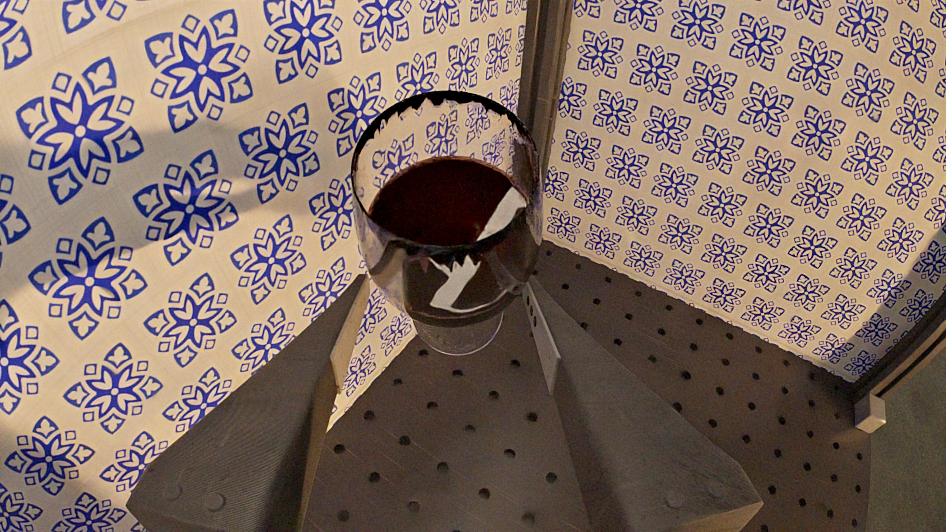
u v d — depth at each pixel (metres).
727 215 0.425
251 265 0.225
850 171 0.305
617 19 0.367
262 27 0.165
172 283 0.178
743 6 0.287
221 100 0.165
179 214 0.169
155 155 0.146
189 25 0.132
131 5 0.104
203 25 0.138
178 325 0.190
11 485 0.090
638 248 0.530
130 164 0.136
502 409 0.415
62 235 0.115
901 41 0.200
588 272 0.573
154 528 0.059
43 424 0.117
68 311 0.126
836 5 0.229
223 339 0.224
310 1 0.180
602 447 0.086
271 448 0.078
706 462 0.078
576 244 0.591
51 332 0.119
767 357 0.464
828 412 0.394
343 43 0.214
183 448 0.072
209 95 0.158
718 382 0.439
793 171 0.348
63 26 0.082
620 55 0.391
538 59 0.418
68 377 0.131
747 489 0.069
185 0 0.124
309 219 0.255
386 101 0.271
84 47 0.095
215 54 0.151
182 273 0.182
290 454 0.079
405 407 0.412
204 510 0.059
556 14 0.365
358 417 0.399
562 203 0.560
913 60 0.201
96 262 0.135
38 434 0.113
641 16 0.352
